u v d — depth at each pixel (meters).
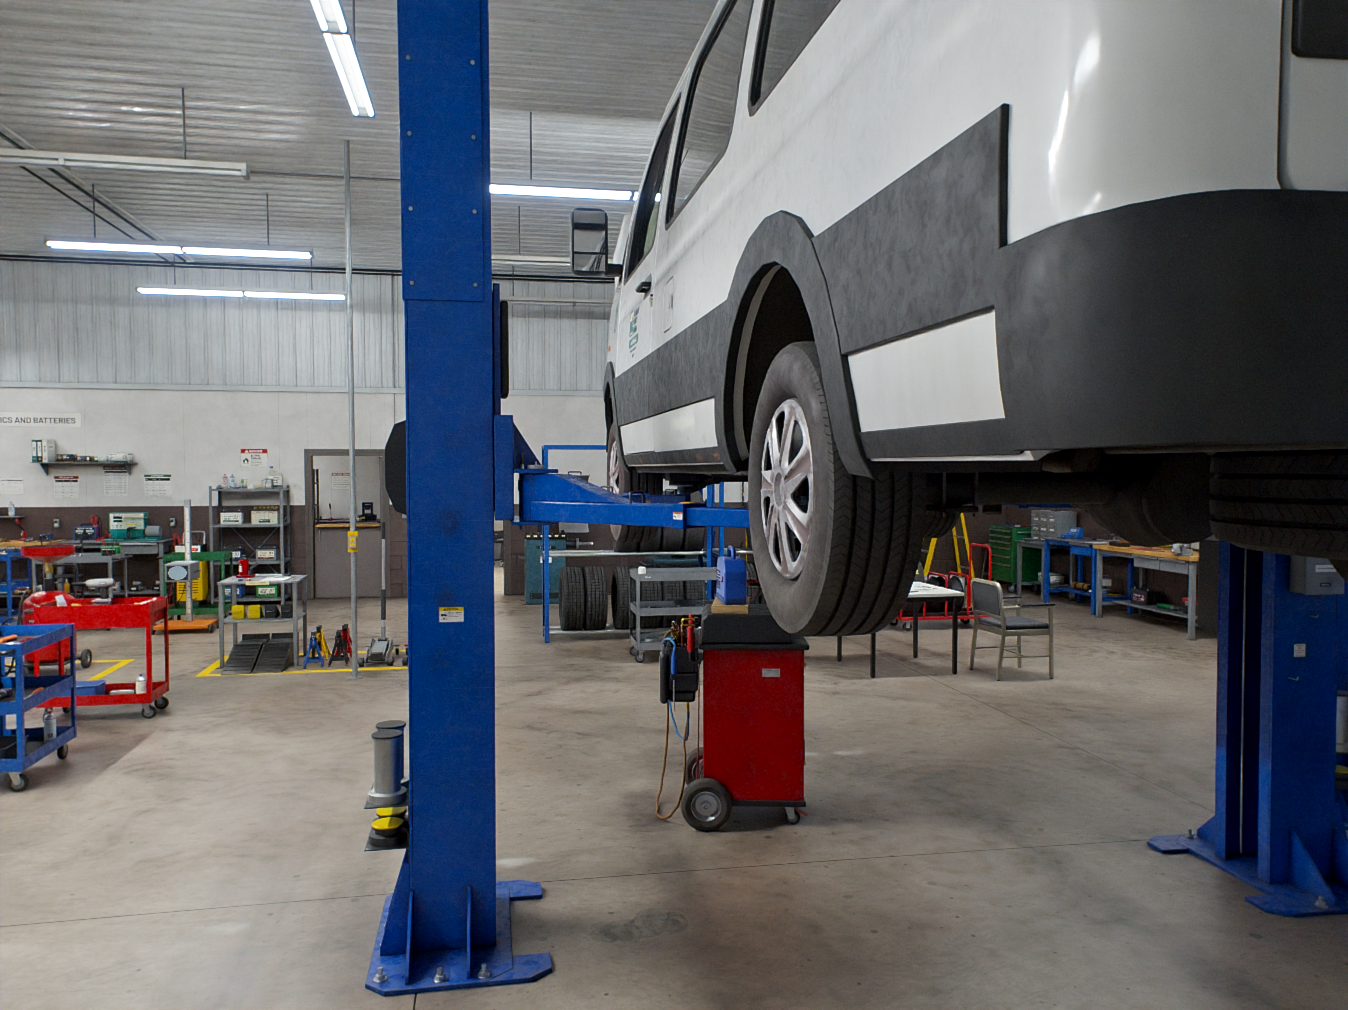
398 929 3.845
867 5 1.841
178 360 13.858
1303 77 1.127
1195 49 1.115
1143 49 1.128
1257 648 4.834
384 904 4.283
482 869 3.892
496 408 3.860
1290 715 4.501
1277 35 1.120
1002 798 5.703
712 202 3.087
